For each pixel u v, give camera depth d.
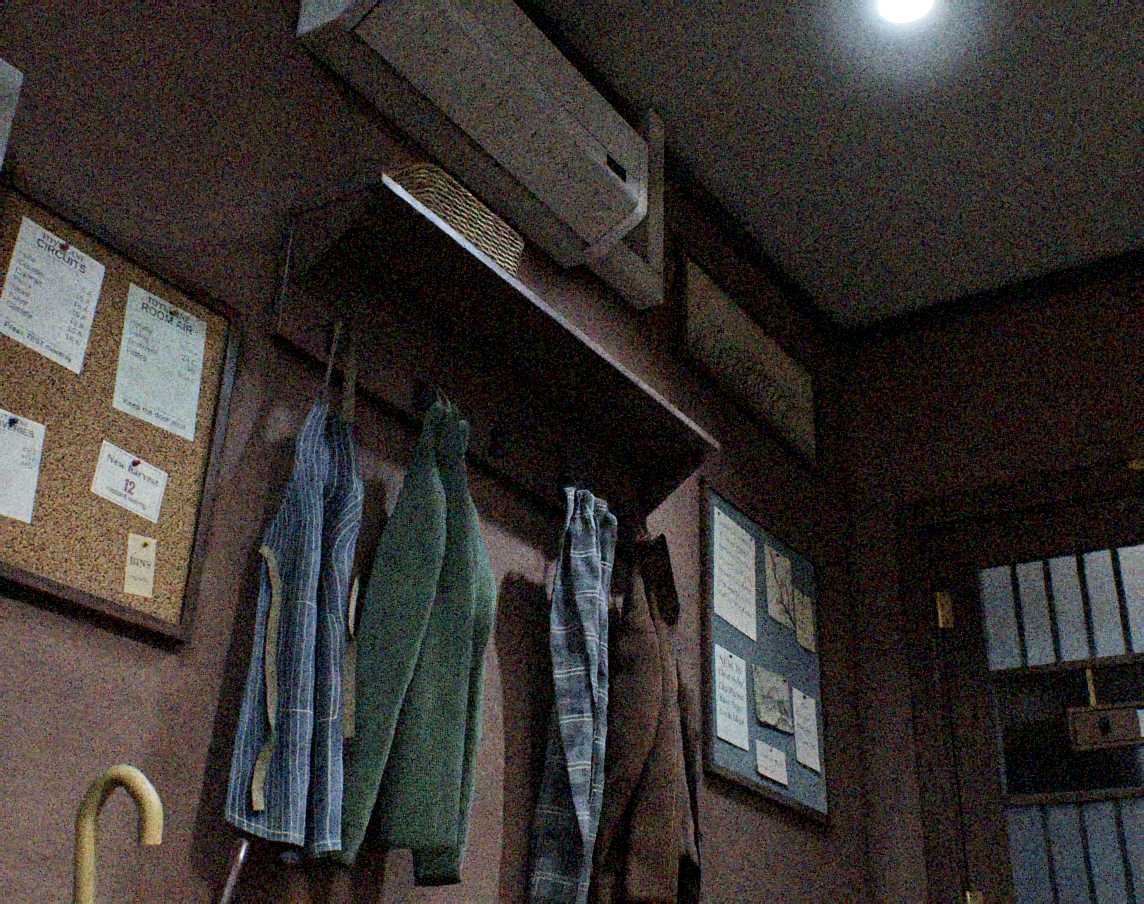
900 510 4.077
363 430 2.392
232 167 2.268
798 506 3.899
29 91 1.965
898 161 3.659
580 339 2.661
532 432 2.792
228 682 2.021
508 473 2.688
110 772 1.515
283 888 2.027
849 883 3.619
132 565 1.904
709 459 3.494
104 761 1.823
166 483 1.985
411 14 2.489
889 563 4.049
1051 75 3.364
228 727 2.004
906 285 4.176
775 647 3.544
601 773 2.611
